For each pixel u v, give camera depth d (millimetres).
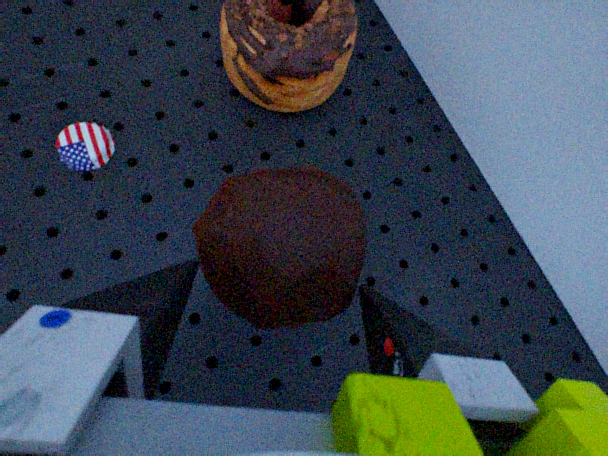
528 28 154
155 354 89
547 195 178
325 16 177
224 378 156
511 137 184
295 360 164
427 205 201
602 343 184
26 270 155
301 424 61
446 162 212
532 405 74
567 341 191
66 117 179
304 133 200
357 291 179
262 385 158
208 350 158
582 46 138
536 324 191
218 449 54
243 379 158
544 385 182
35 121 175
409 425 52
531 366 183
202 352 158
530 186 185
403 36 228
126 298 91
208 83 199
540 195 182
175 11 209
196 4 214
